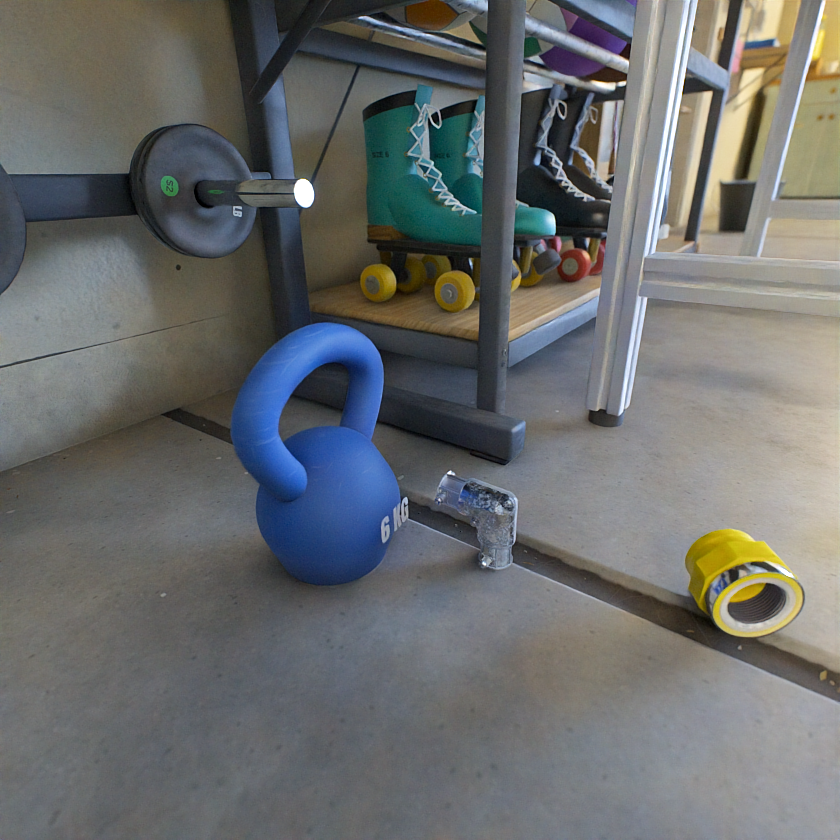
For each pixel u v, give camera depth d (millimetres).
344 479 409
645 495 561
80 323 668
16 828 286
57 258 631
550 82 1478
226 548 496
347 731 330
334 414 769
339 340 407
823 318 1188
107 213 537
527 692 352
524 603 425
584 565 469
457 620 410
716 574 379
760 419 724
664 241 1462
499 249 605
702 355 975
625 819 283
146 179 516
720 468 609
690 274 585
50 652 391
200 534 516
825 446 651
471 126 841
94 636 404
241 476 615
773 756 312
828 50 3957
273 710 344
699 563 394
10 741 330
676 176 2928
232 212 600
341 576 437
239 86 760
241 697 354
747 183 2630
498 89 542
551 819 284
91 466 644
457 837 277
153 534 518
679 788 297
